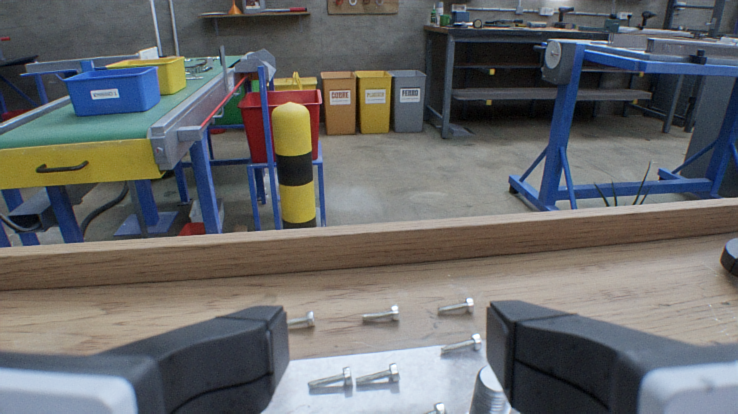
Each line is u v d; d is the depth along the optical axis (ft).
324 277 1.285
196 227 6.479
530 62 13.188
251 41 11.836
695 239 1.465
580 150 10.679
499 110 13.798
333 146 10.953
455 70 13.007
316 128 6.244
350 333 1.063
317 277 1.285
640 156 10.298
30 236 4.483
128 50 11.445
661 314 1.099
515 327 0.298
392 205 7.718
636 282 1.236
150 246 1.204
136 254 1.205
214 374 0.282
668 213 1.410
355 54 12.400
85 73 3.547
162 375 0.242
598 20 12.821
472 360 0.961
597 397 0.246
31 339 1.016
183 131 3.124
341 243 1.281
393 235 1.293
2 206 7.804
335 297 1.197
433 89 13.193
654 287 1.211
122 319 1.101
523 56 13.071
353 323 1.097
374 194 8.168
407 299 1.186
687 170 8.507
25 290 1.206
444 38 12.518
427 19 12.204
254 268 1.280
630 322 1.075
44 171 2.732
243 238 1.245
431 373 0.928
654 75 13.650
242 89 8.239
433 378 0.915
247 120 6.028
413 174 9.117
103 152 2.864
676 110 13.205
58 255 1.171
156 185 8.677
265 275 1.295
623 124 13.244
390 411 0.838
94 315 1.112
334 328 1.080
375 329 1.076
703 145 8.040
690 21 13.177
